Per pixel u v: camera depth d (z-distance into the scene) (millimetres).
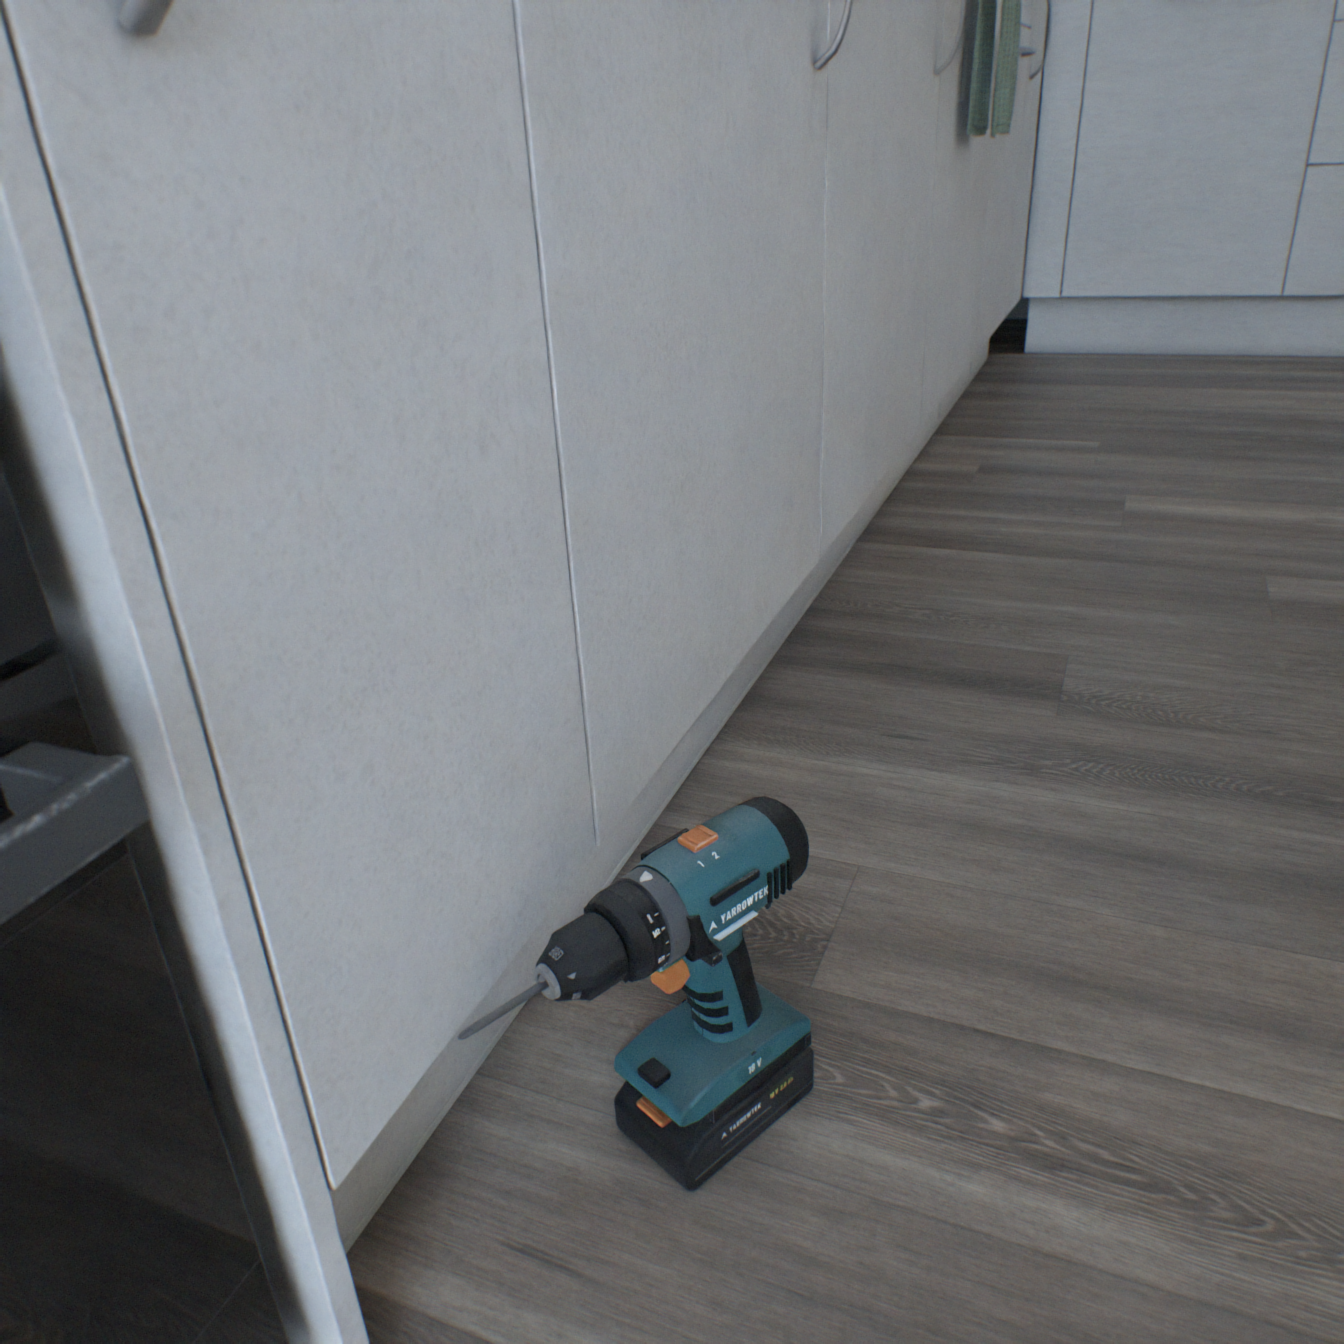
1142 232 2693
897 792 1094
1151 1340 601
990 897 941
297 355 438
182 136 375
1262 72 2469
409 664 536
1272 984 832
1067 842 1005
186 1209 461
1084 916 913
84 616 389
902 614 1481
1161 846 992
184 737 410
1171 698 1232
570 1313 634
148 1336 451
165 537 390
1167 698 1232
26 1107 382
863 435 1386
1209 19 2466
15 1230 385
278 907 471
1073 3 2552
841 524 1339
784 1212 684
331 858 500
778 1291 638
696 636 911
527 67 566
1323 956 856
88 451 357
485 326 560
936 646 1386
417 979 580
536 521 634
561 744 702
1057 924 906
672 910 619
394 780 537
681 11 728
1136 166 2640
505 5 541
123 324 363
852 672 1335
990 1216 673
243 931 453
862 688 1297
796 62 956
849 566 1650
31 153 327
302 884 483
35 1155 388
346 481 475
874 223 1292
